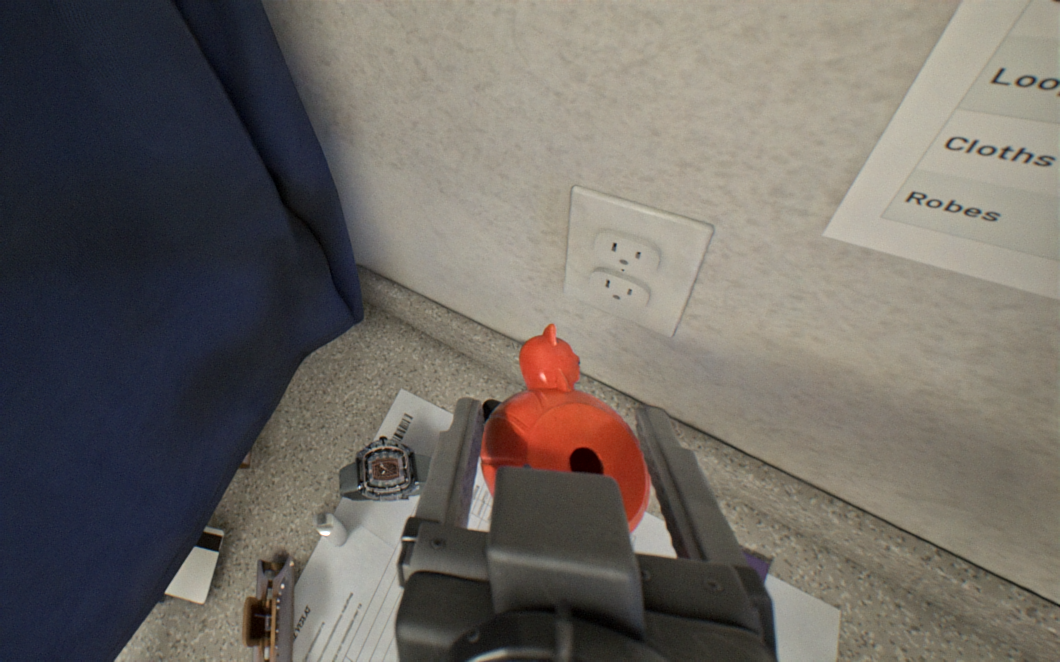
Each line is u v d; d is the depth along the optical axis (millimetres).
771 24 201
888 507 342
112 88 275
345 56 369
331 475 509
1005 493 280
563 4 246
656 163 273
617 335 395
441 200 417
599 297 368
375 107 387
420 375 550
